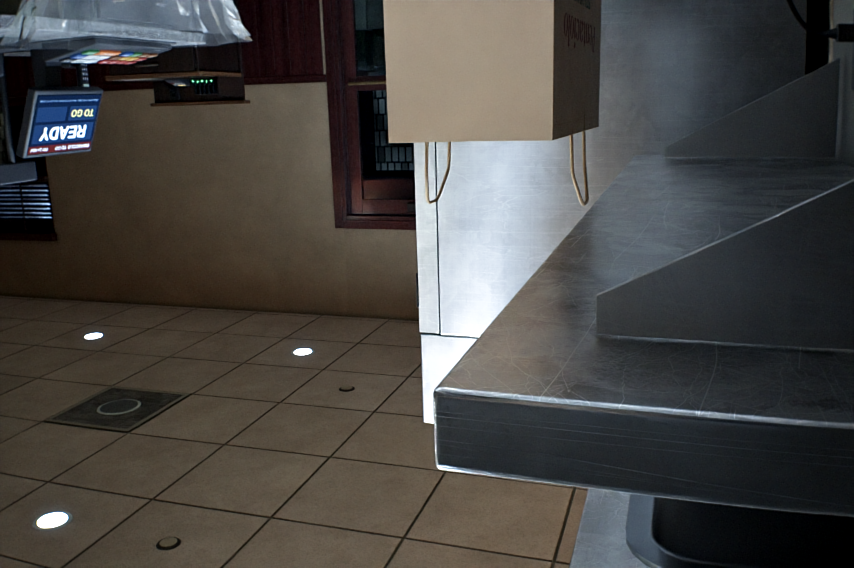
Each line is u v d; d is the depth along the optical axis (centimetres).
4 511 353.3
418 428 430.4
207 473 386.7
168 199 694.1
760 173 98.4
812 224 30.3
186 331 634.0
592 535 74.3
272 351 574.4
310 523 338.4
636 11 138.4
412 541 321.1
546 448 27.5
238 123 655.6
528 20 78.9
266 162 655.3
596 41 104.2
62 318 686.7
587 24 96.6
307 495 361.4
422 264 162.1
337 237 649.7
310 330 624.5
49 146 284.3
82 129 296.8
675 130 140.7
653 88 140.3
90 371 544.2
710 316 32.3
